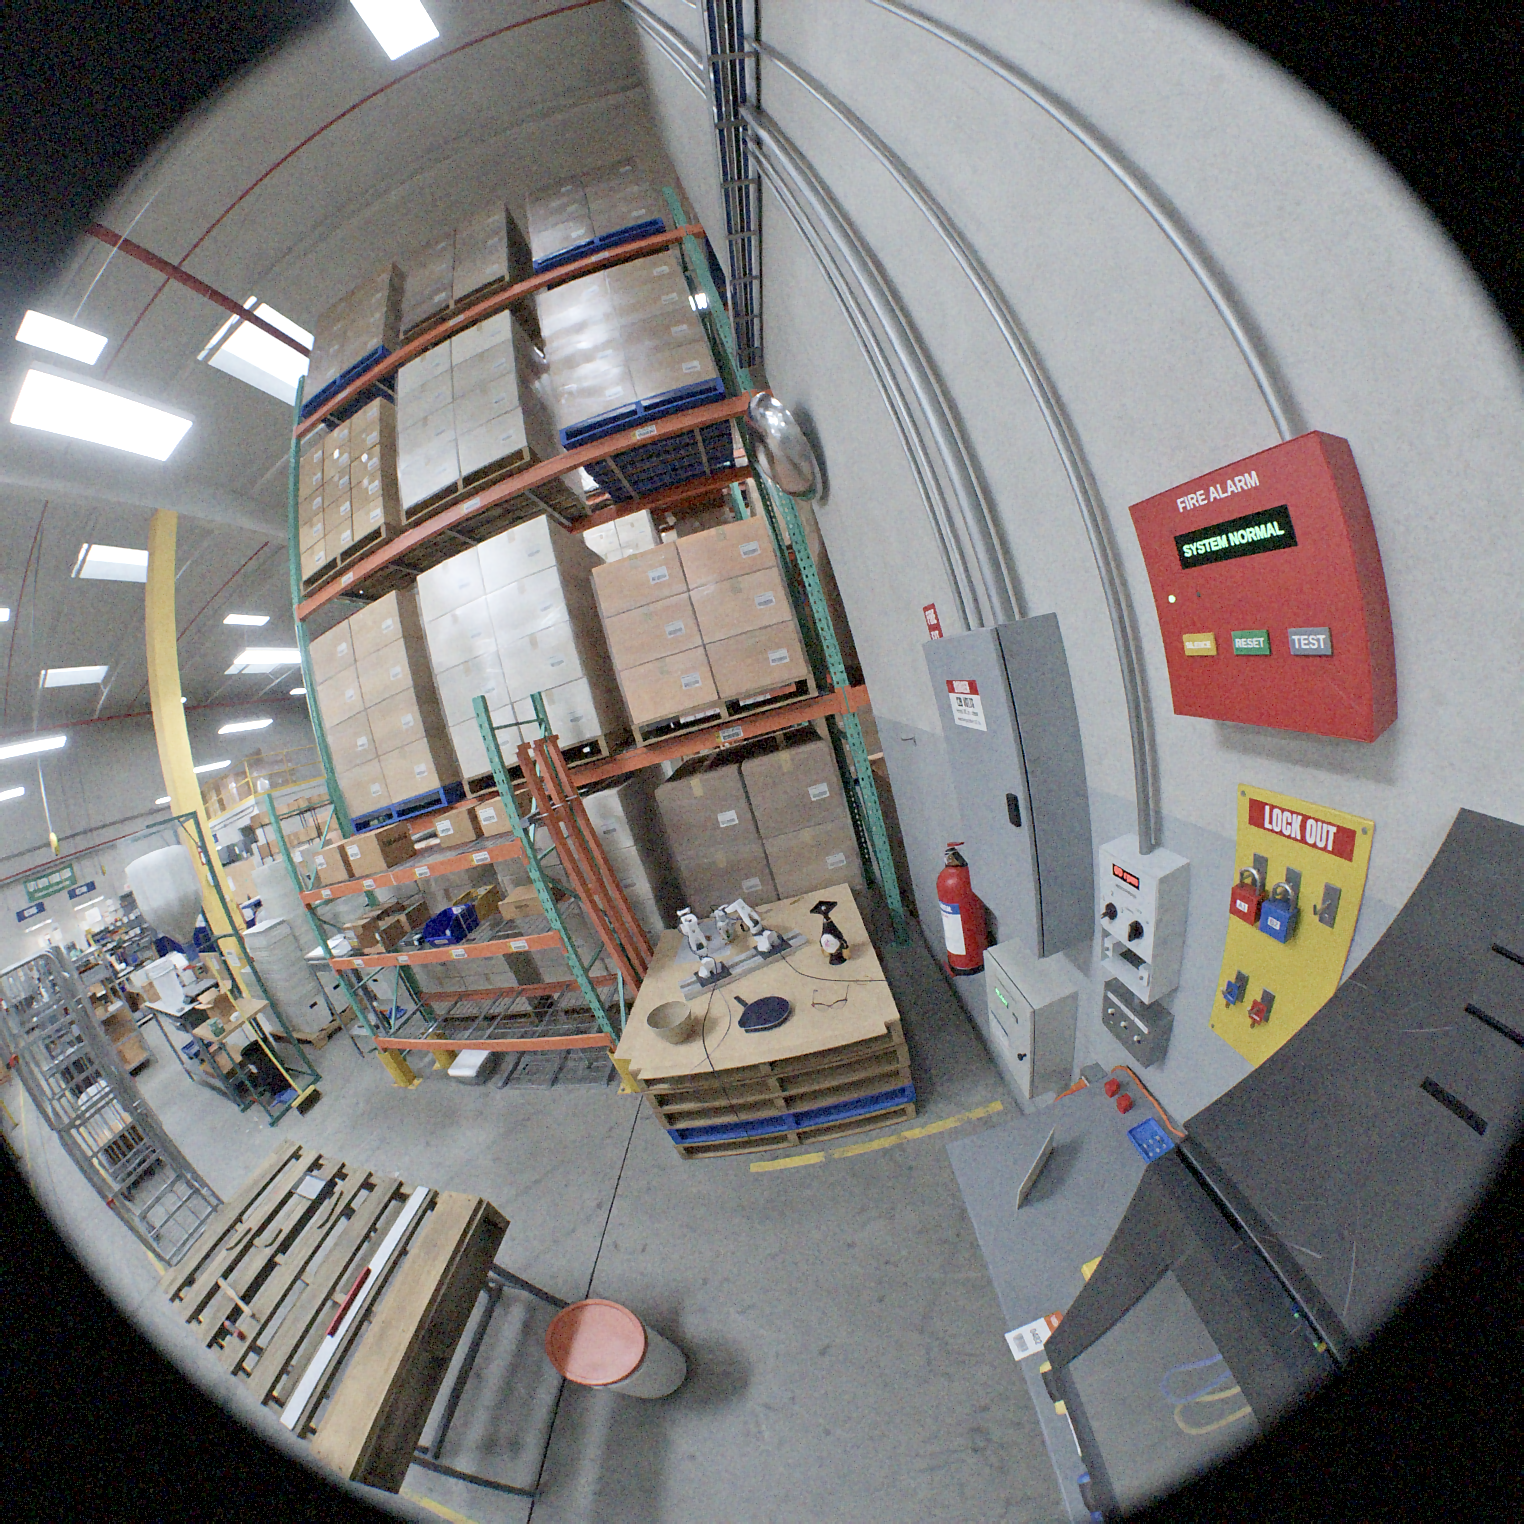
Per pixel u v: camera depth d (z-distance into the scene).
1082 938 0.808
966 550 0.983
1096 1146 0.536
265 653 3.987
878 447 1.249
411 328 2.218
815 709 2.654
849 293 0.831
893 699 2.085
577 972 2.009
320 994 2.846
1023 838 0.800
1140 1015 0.580
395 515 2.559
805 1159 1.487
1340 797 0.242
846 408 1.363
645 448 2.764
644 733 2.684
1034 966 1.046
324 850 2.070
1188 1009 0.503
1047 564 0.702
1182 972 0.525
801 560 2.600
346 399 2.370
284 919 2.757
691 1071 1.449
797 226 0.852
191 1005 1.586
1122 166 0.134
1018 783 0.776
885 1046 1.492
